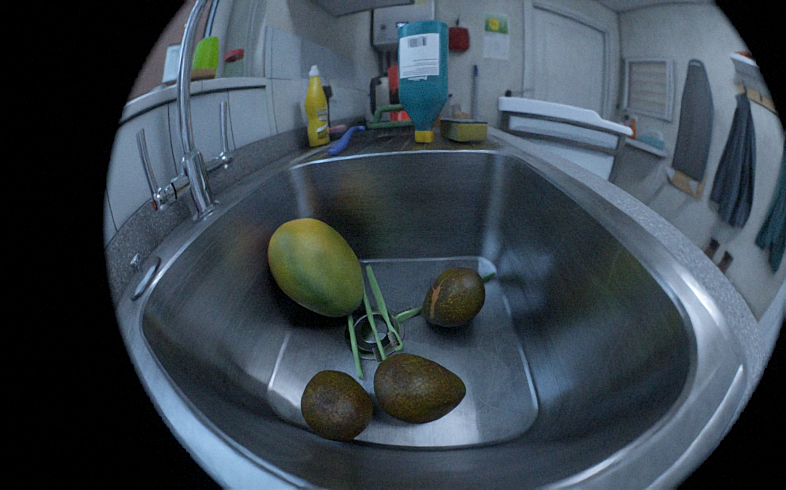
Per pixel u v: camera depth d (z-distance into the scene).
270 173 0.259
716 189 0.543
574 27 1.065
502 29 1.105
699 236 0.740
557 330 0.170
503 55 1.226
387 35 0.902
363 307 0.295
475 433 0.148
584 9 0.908
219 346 0.102
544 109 0.635
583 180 0.211
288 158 0.360
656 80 0.849
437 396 0.141
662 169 1.061
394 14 0.830
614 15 0.867
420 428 0.152
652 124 1.062
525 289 0.251
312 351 0.217
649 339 0.070
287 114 0.400
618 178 1.612
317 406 0.106
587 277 0.139
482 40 1.161
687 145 0.737
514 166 0.291
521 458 0.058
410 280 0.350
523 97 1.400
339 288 0.226
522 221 0.270
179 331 0.054
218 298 0.122
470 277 0.242
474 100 1.418
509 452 0.081
